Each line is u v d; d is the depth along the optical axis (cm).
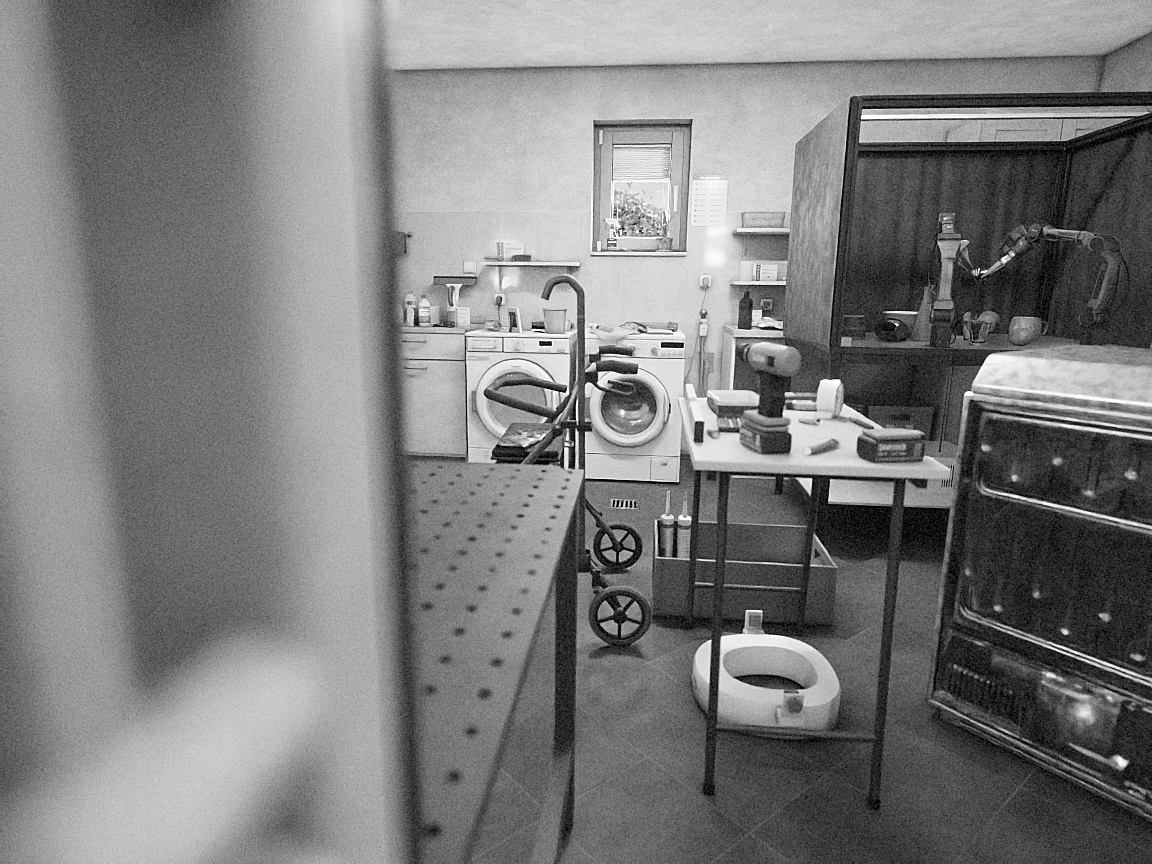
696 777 162.0
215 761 8.6
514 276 444.5
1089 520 151.3
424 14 336.9
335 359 10.6
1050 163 340.1
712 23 344.2
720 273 430.6
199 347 9.9
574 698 139.4
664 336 379.6
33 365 15.3
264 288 9.7
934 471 136.1
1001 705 171.2
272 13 9.1
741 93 408.7
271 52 9.2
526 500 114.3
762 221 403.0
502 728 55.9
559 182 429.9
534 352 391.3
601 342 383.8
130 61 9.2
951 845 143.1
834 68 400.8
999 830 147.2
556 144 425.6
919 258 355.3
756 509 355.4
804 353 434.9
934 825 148.4
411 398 416.2
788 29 351.1
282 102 9.4
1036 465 158.5
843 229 267.3
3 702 14.8
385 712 13.3
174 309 9.9
